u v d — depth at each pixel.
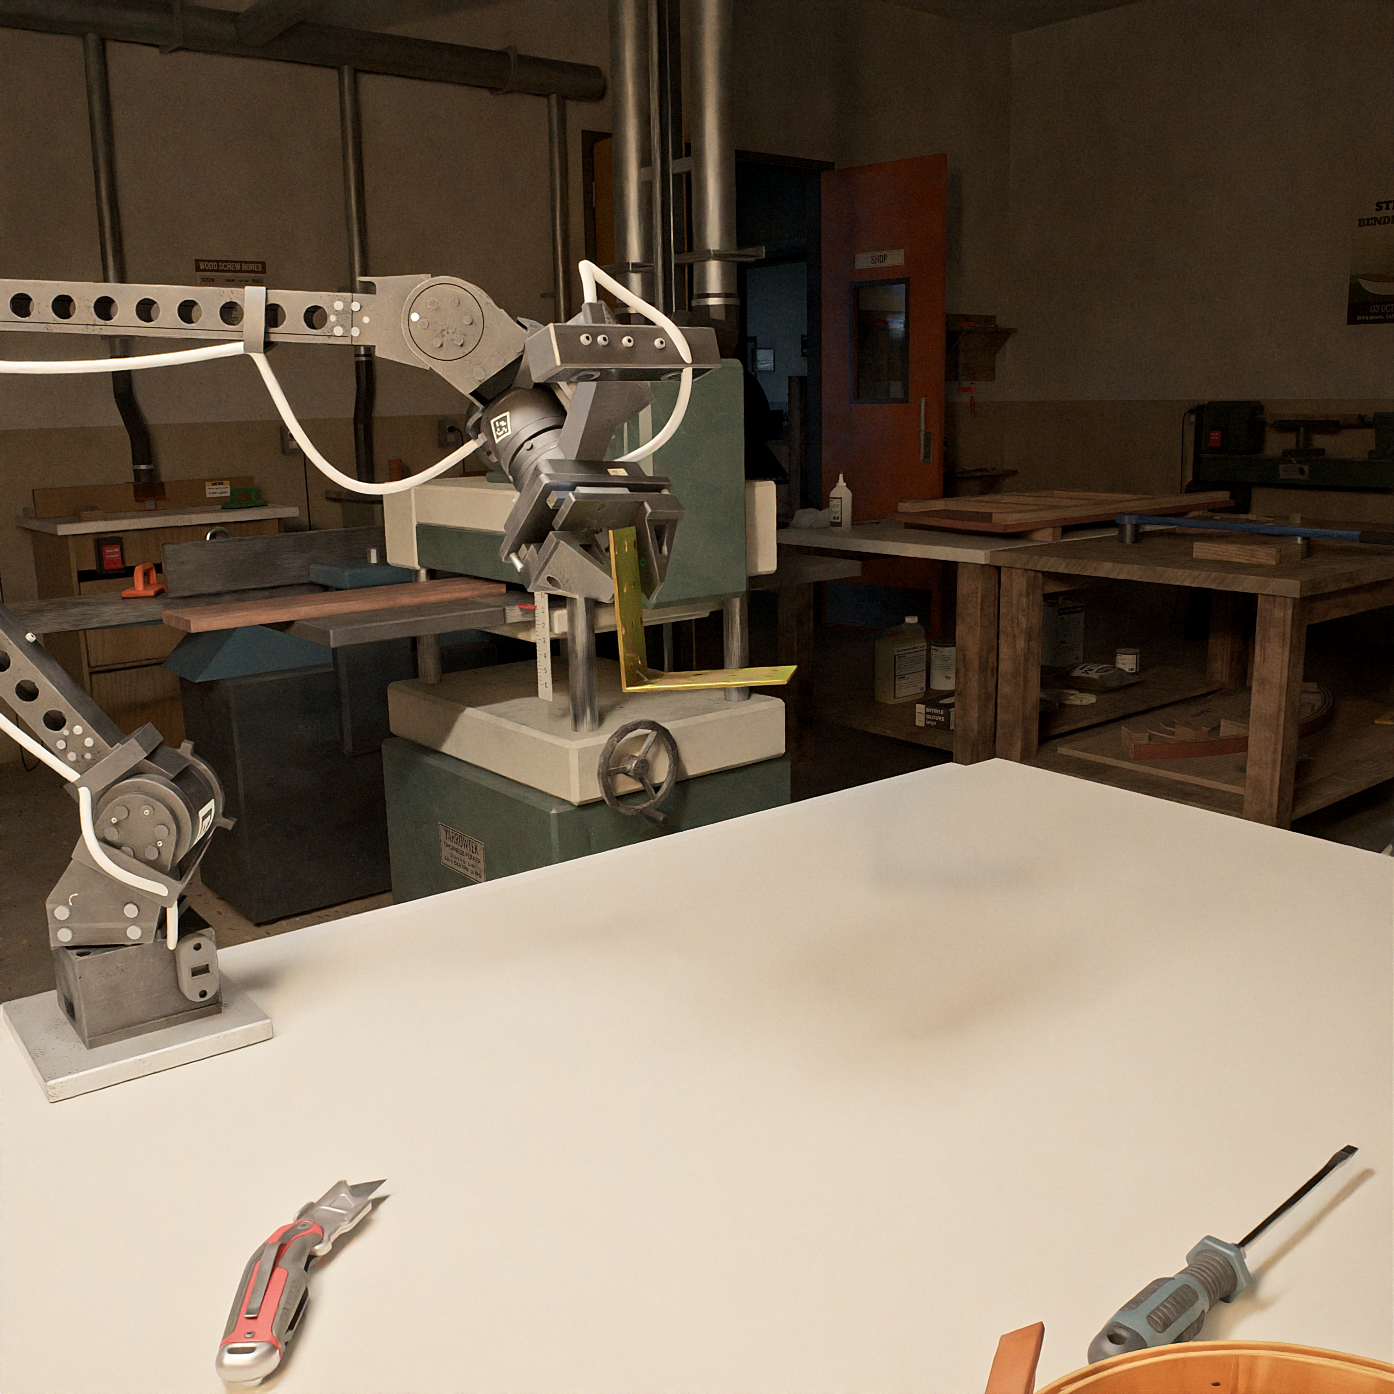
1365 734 3.974
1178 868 1.261
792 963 1.070
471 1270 0.693
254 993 1.031
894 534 4.287
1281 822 3.265
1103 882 1.230
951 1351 0.625
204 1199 0.758
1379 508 6.401
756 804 2.489
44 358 4.704
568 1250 0.709
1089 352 7.540
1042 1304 0.656
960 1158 0.787
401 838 2.678
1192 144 6.854
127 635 4.438
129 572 4.911
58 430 4.773
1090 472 7.659
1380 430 6.015
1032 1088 0.866
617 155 3.150
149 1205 0.753
